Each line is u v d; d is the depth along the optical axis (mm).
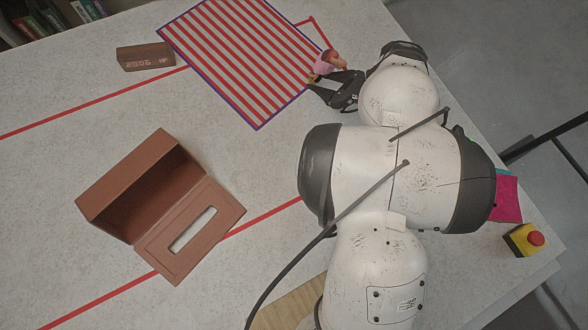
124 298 800
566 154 1548
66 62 1000
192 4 1116
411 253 311
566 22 2331
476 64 2129
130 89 989
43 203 857
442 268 893
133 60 964
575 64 2206
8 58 987
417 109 381
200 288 823
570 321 1637
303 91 1036
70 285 798
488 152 1027
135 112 966
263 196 916
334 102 870
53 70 987
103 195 732
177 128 961
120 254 832
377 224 332
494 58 2159
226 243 865
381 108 391
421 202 330
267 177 935
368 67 1094
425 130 369
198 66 1032
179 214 846
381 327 314
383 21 1166
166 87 1002
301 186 365
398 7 2233
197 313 803
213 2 1122
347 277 314
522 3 2354
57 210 854
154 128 954
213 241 852
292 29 1114
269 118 994
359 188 338
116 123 949
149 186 873
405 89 380
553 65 2185
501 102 2046
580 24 2337
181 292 816
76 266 814
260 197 914
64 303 784
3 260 803
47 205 856
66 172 889
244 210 887
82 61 1006
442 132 366
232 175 928
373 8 1183
